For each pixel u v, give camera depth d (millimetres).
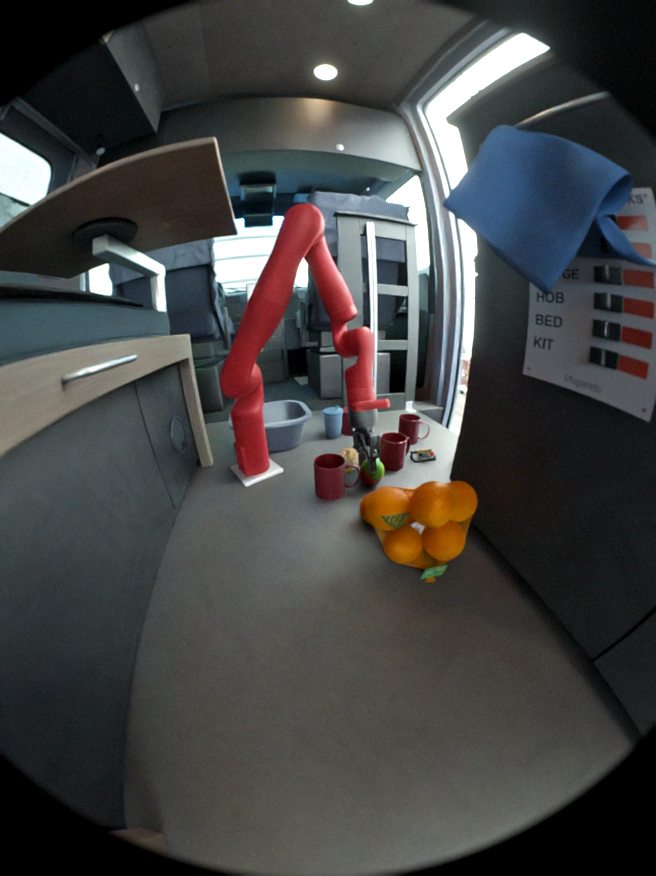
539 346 252
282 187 1269
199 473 767
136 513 358
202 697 205
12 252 172
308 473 751
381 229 865
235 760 125
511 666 198
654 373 98
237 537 516
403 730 161
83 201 178
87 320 256
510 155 129
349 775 111
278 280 481
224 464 818
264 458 732
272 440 860
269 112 543
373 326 1022
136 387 412
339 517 568
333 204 877
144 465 418
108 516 279
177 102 428
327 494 620
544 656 187
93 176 139
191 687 216
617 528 148
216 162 212
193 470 763
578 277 160
